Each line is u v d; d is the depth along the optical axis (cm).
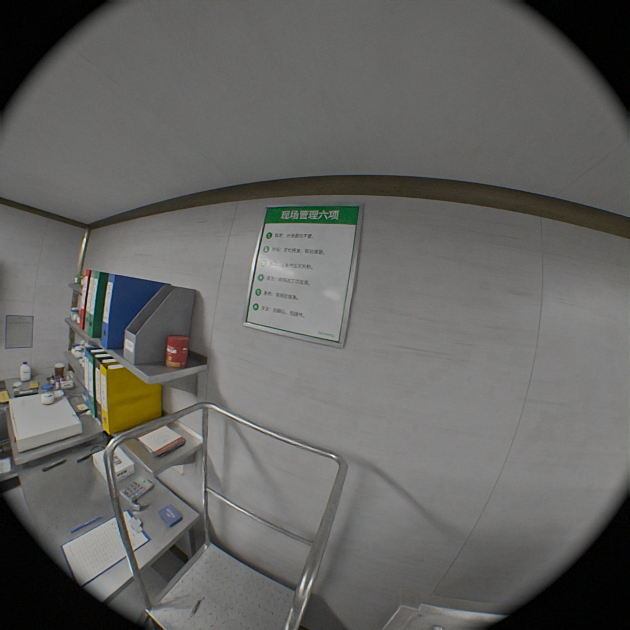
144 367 59.3
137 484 74.7
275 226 73.4
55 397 92.2
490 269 50.7
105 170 62.0
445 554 43.8
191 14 16.9
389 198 61.7
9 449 73.8
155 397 84.2
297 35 21.6
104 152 50.6
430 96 28.6
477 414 48.5
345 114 38.1
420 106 31.6
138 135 45.1
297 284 68.8
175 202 94.2
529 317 45.8
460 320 52.8
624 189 24.8
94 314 68.7
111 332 64.0
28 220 96.6
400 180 58.0
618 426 30.6
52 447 64.6
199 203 89.5
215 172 67.7
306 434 64.3
